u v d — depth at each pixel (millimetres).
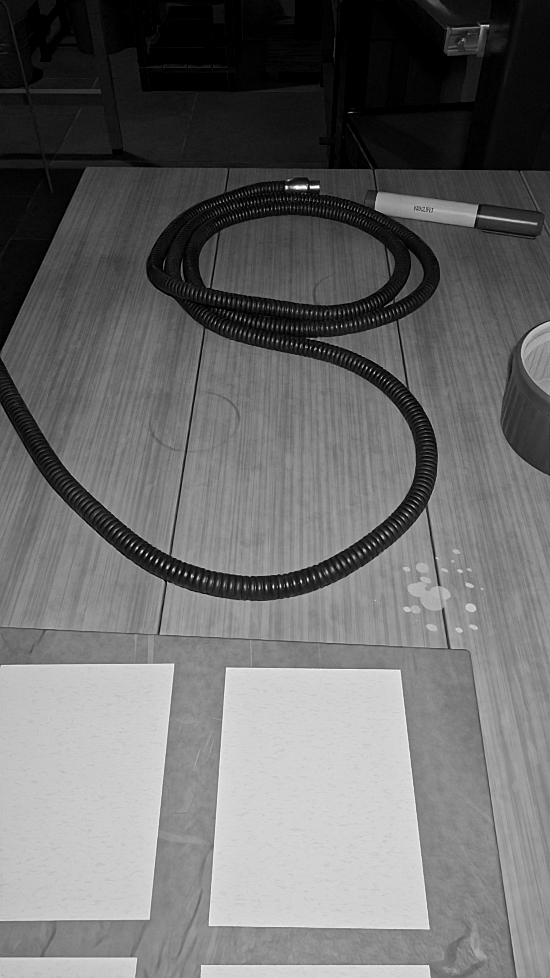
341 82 1237
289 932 223
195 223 531
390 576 329
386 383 407
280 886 231
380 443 388
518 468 375
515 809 259
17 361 437
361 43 1221
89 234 542
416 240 513
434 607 317
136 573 330
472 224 539
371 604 318
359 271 506
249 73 3365
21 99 2612
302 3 3424
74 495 348
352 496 362
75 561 335
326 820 244
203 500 360
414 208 544
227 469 375
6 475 372
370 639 307
